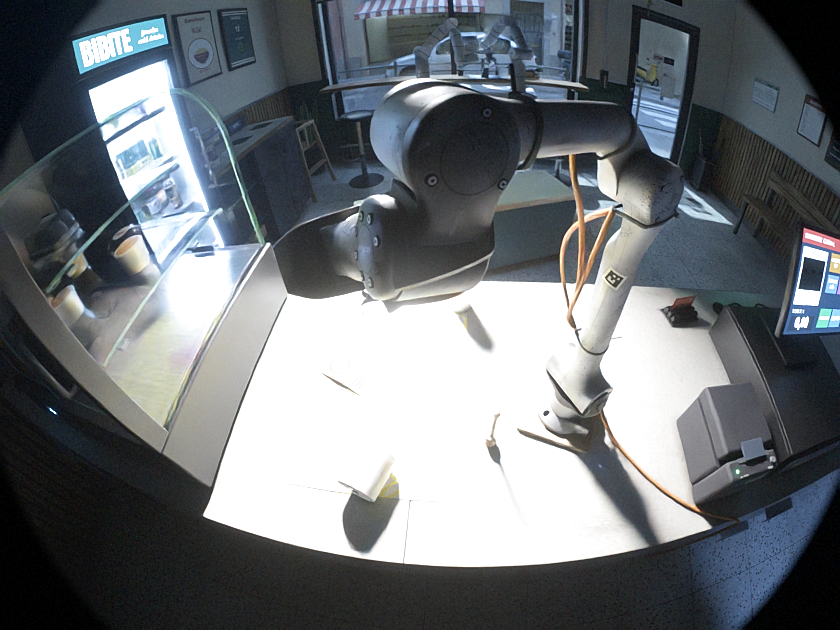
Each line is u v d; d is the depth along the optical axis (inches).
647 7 84.62
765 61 65.35
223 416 23.10
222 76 85.13
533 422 23.50
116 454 21.80
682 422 20.74
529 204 79.68
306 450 23.25
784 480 15.34
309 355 29.52
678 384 24.28
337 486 21.32
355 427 24.51
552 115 7.16
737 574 31.33
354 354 29.31
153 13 46.14
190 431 19.07
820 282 15.33
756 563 30.95
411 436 23.82
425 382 26.95
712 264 91.95
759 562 30.77
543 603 38.78
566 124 7.32
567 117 7.30
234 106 96.26
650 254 96.36
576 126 7.44
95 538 39.98
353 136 150.12
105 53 25.70
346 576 44.35
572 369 19.76
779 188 81.15
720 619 26.37
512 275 92.10
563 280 20.34
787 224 81.42
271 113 121.50
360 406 25.75
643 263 93.30
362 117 115.18
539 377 26.11
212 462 20.97
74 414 17.30
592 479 20.19
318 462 22.59
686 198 125.16
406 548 18.26
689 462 18.78
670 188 9.60
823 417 14.45
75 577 29.51
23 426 29.79
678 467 19.37
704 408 18.19
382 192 131.05
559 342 28.75
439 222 7.16
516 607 39.00
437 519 19.54
